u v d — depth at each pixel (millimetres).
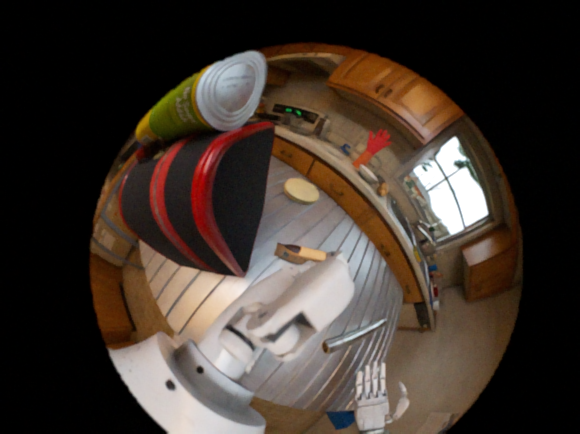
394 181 585
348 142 546
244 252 162
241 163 59
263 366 169
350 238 407
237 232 109
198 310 157
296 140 357
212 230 54
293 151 423
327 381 205
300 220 330
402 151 354
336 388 201
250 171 84
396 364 667
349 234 412
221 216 63
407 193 565
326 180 480
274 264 269
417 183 458
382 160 521
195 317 142
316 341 237
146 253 89
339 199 524
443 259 594
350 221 448
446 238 511
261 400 491
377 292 388
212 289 180
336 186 476
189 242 56
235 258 120
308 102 311
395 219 422
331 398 180
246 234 152
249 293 57
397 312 432
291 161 482
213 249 71
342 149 486
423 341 592
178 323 113
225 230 76
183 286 146
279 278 79
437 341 431
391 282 465
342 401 183
